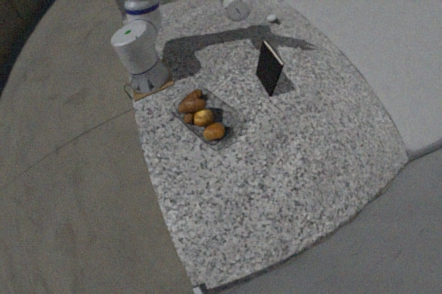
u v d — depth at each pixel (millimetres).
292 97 762
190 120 663
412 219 293
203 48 866
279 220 594
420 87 489
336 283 291
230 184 637
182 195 623
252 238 575
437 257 125
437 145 459
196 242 570
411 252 199
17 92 2020
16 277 945
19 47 2903
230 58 838
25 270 1031
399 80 596
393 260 225
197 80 789
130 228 1351
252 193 626
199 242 570
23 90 2011
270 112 734
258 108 739
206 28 933
